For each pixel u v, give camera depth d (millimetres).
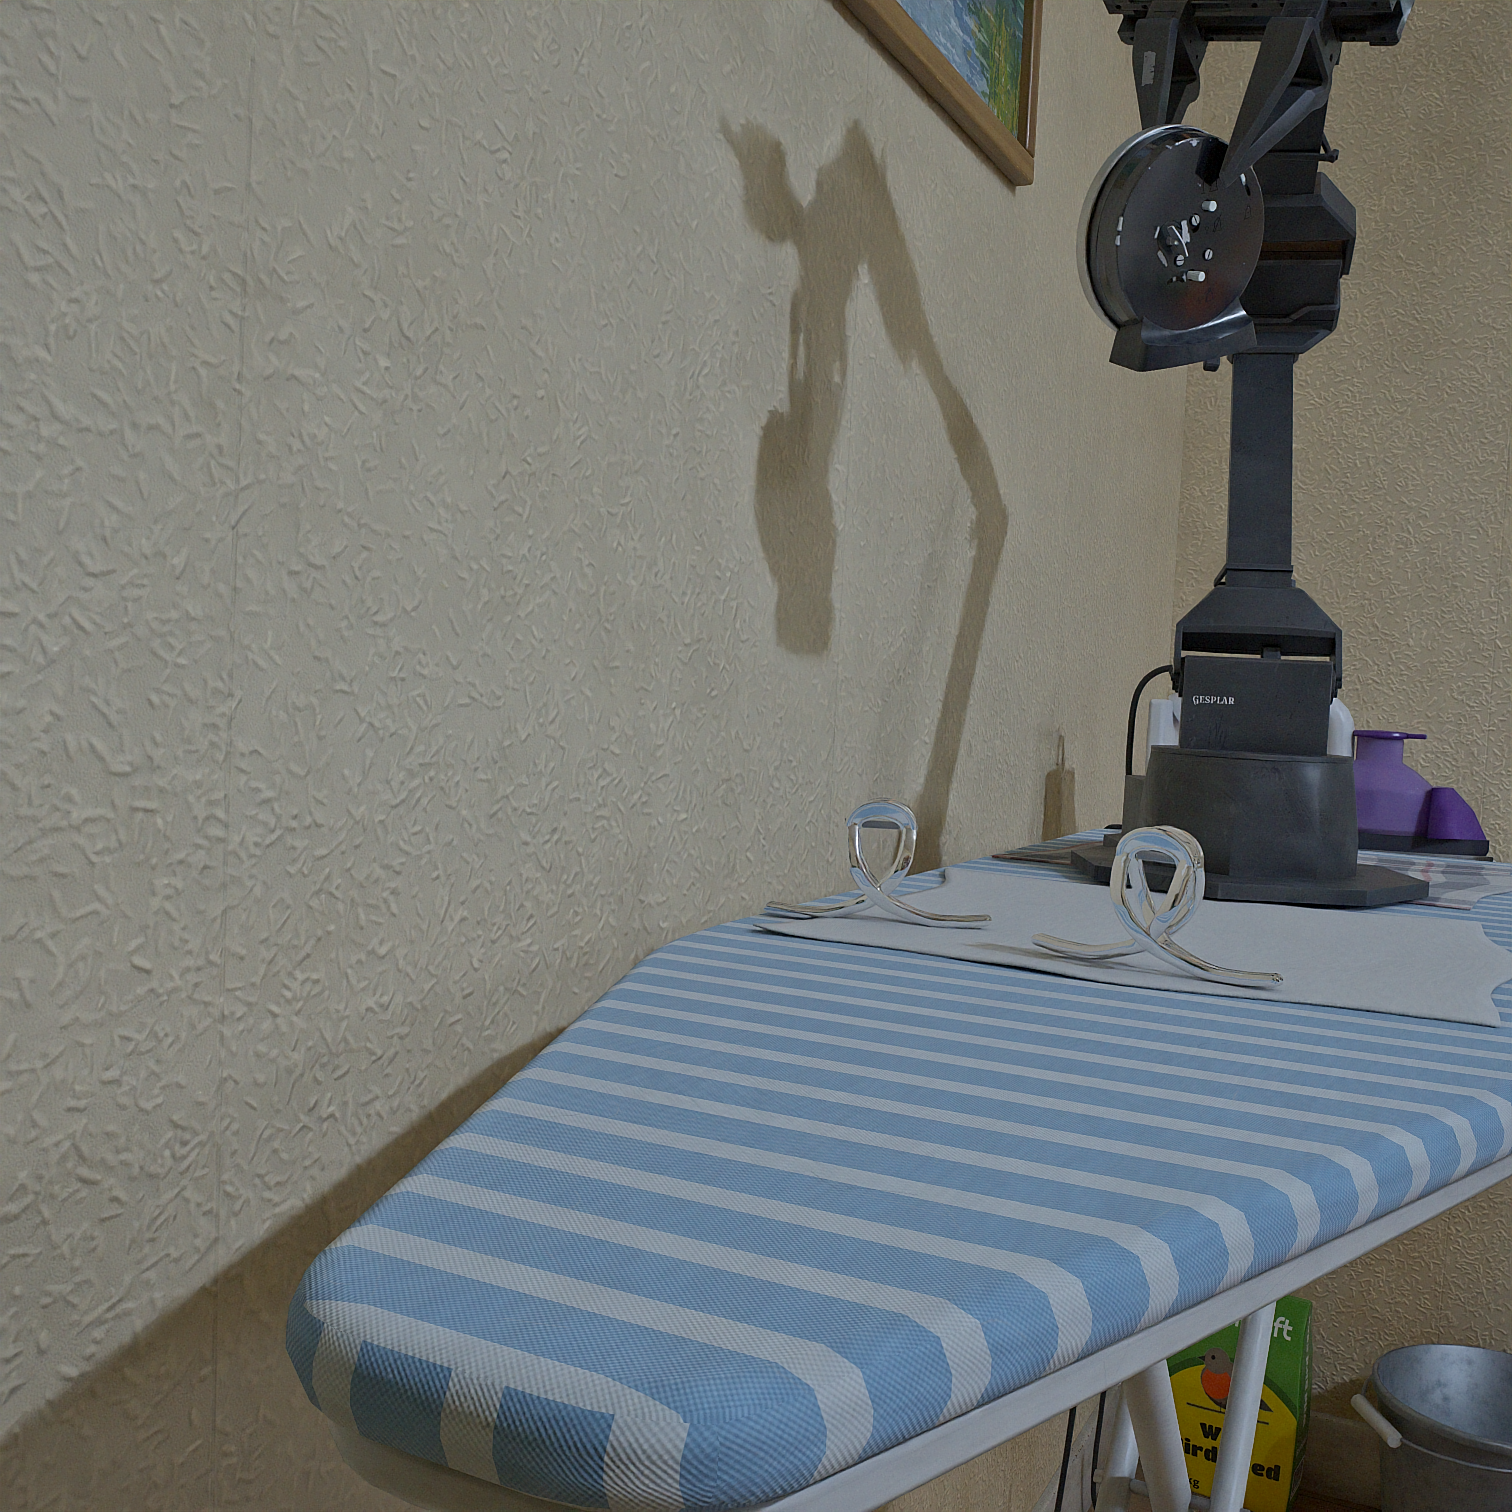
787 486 916
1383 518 1828
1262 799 886
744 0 825
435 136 606
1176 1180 353
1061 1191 341
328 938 584
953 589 1194
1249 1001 574
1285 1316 1822
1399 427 1817
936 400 1132
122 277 477
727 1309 268
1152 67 751
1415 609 1815
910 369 1081
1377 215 1820
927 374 1111
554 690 710
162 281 491
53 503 460
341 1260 281
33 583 456
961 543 1203
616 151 724
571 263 697
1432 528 1804
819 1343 256
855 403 998
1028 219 1301
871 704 1059
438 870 642
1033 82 1231
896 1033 492
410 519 610
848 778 1032
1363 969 652
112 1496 506
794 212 898
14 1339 468
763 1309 269
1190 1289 321
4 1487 468
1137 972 616
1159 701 1354
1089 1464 1807
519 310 664
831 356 959
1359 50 1822
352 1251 285
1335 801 897
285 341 542
